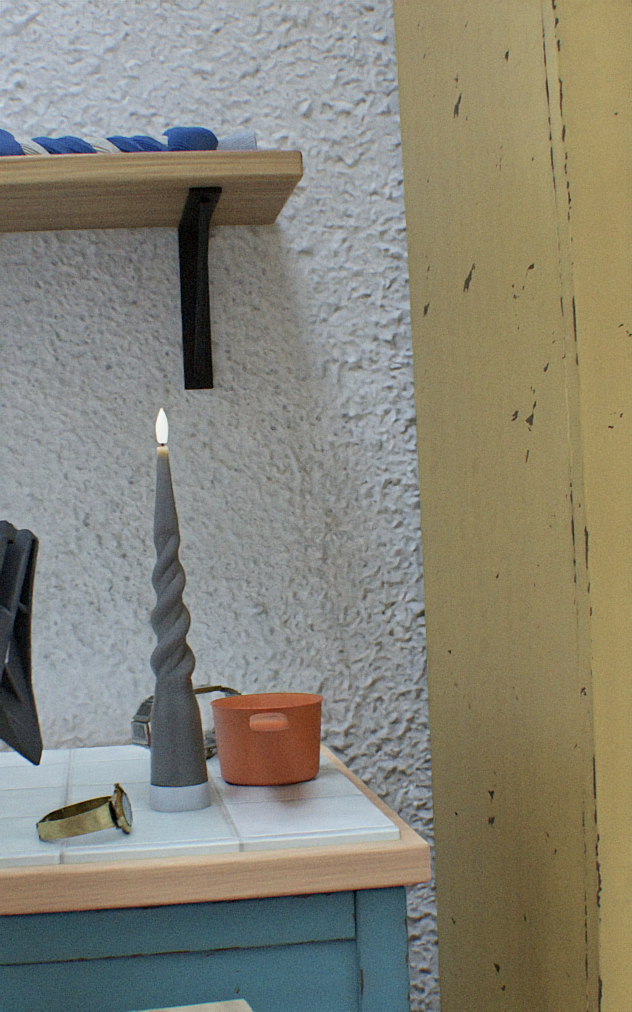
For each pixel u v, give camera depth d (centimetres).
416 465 124.0
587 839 83.0
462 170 103.1
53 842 82.2
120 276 120.4
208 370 120.9
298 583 122.6
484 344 100.1
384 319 123.6
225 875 79.2
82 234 119.9
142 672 120.7
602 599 81.4
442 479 114.1
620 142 81.6
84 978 79.7
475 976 110.2
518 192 90.2
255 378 122.0
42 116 119.4
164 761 89.9
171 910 80.0
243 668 121.9
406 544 123.9
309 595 122.7
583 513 81.5
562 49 81.1
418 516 124.1
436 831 121.6
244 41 121.8
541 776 91.5
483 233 98.7
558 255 83.4
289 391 122.5
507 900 100.4
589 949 83.1
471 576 106.7
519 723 96.0
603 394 81.4
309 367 122.7
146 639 120.8
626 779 81.7
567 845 86.7
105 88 120.2
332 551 123.0
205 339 120.8
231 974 80.9
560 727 87.3
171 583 90.7
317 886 79.9
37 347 119.4
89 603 120.1
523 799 95.7
